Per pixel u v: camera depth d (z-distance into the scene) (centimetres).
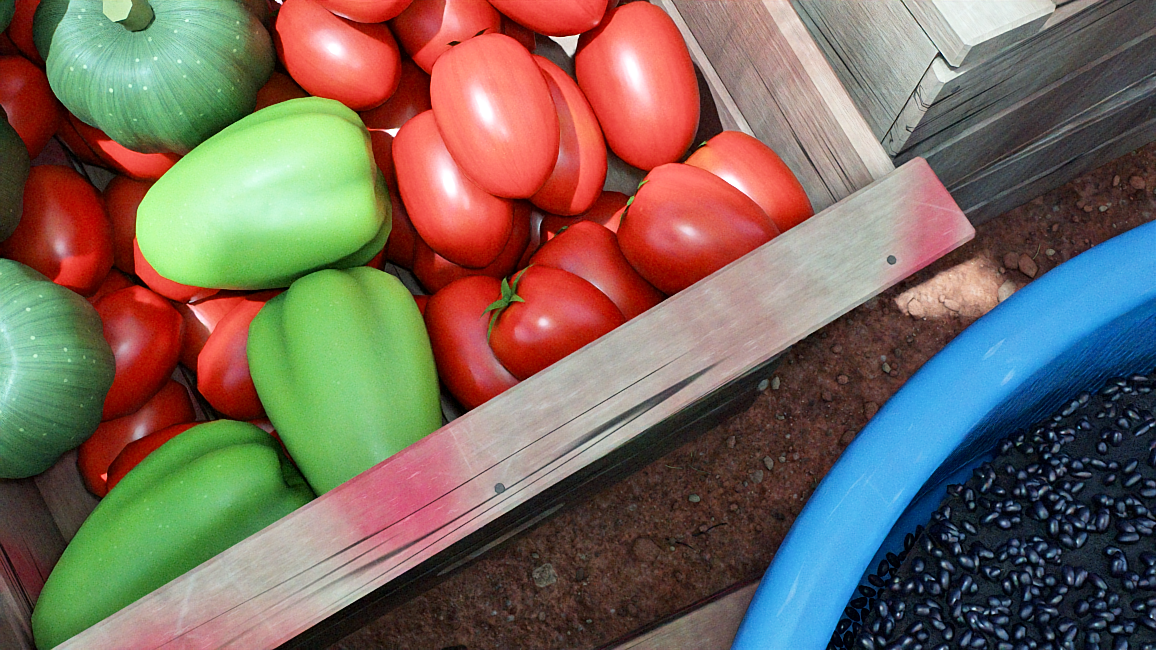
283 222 45.5
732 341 40.6
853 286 41.3
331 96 50.0
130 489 44.1
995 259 87.4
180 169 46.7
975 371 39.7
